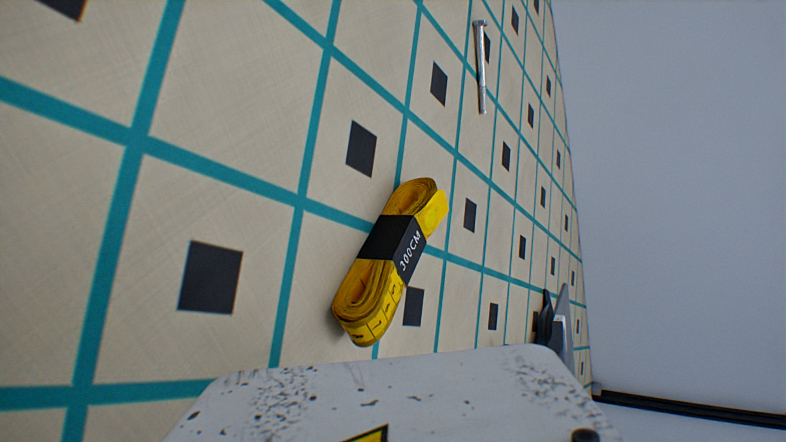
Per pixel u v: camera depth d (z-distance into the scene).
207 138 0.157
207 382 0.155
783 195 0.596
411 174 0.279
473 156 0.365
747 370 0.758
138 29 0.134
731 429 0.797
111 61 0.128
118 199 0.130
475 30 0.371
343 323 0.203
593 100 0.652
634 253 0.746
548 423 0.074
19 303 0.107
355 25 0.230
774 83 0.536
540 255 0.547
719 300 0.718
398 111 0.266
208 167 0.157
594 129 0.673
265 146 0.180
